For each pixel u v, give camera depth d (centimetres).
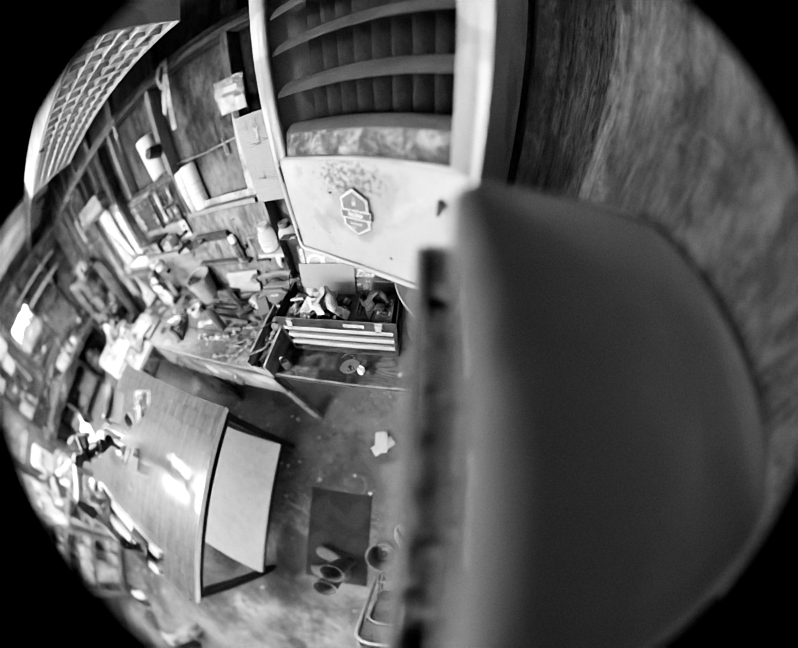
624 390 6.1
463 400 6.8
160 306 137.7
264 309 120.4
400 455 11.4
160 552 31.2
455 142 28.8
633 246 12.1
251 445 138.3
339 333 99.2
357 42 26.7
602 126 26.2
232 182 92.6
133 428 71.5
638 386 6.1
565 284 9.3
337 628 64.6
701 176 10.2
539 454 5.2
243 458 131.1
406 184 39.0
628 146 21.8
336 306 93.0
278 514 124.6
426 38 24.8
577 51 28.4
